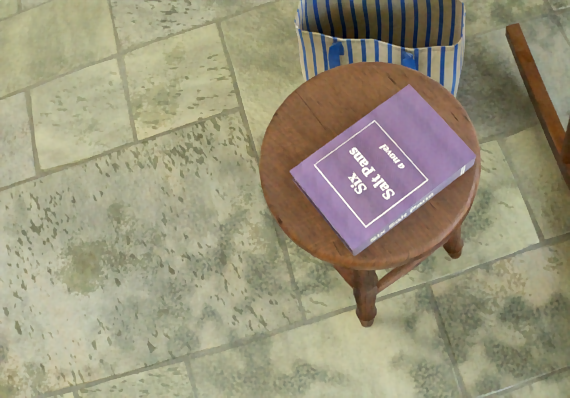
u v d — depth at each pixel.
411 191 0.883
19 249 1.438
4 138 1.540
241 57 1.517
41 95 1.564
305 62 1.331
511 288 1.264
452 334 1.252
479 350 1.234
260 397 1.264
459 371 1.228
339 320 1.292
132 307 1.358
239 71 1.505
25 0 1.676
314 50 1.273
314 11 1.341
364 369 1.254
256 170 1.419
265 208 1.389
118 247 1.406
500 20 1.459
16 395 1.328
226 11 1.565
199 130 1.470
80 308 1.373
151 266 1.382
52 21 1.636
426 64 1.214
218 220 1.394
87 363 1.331
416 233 0.895
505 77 1.411
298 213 0.927
